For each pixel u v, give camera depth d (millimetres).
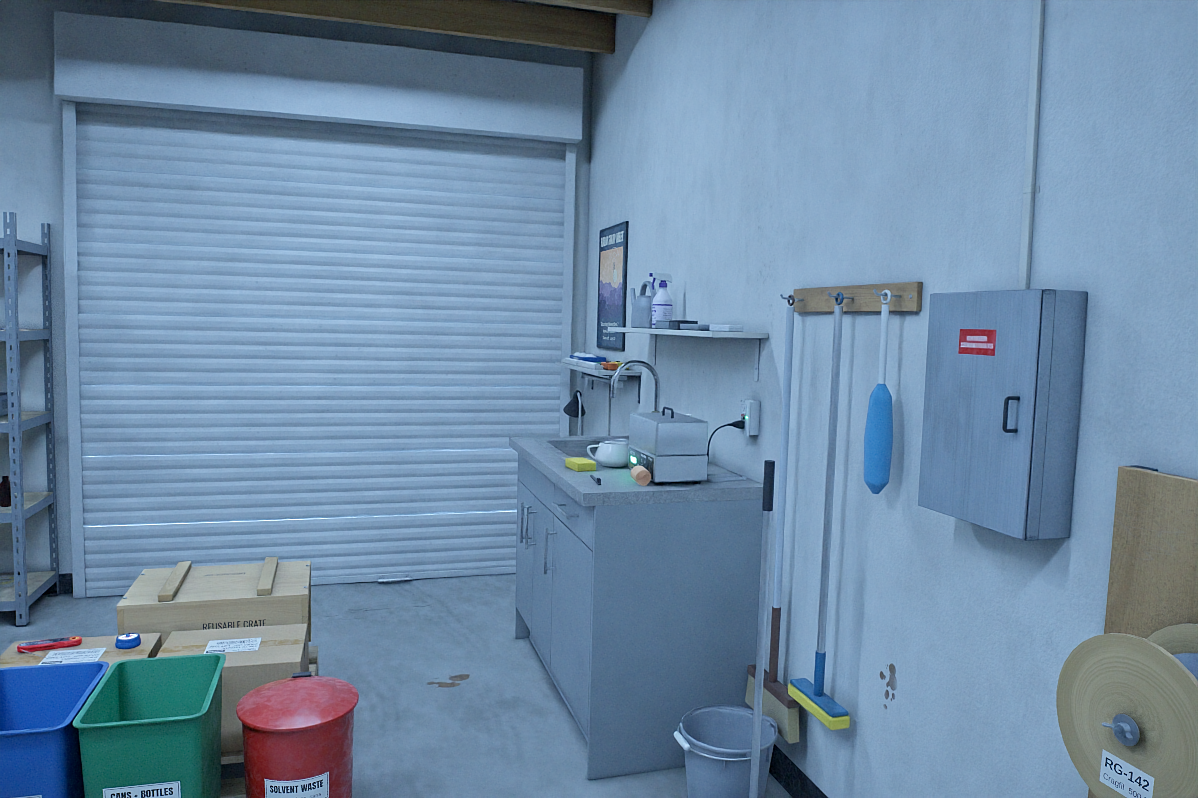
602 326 4341
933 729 1877
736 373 2862
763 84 2674
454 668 3333
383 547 4410
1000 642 1684
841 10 2243
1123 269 1413
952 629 1822
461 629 3759
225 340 4121
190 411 4095
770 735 2386
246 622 2685
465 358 4480
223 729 2346
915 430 1949
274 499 4236
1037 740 1586
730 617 2630
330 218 4234
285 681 2213
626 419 4002
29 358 3915
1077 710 1240
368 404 4342
